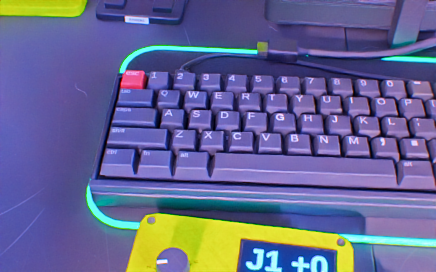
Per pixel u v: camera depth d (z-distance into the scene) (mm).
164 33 527
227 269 333
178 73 435
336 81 431
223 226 352
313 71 487
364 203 376
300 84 445
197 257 338
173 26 534
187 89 429
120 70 486
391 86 427
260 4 559
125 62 493
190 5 557
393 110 411
